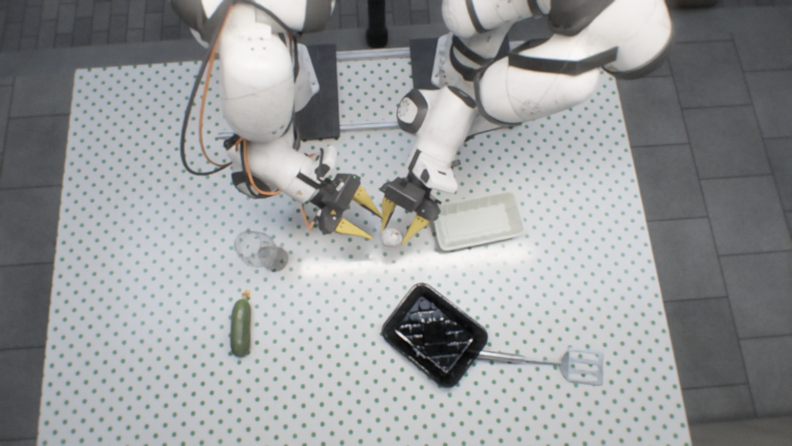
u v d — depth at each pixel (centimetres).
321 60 116.2
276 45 53.9
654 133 210.8
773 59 220.5
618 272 106.0
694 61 220.0
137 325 102.8
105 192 110.4
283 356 101.3
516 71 61.9
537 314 103.7
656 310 103.9
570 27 54.6
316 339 102.2
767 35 223.8
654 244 198.1
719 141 209.9
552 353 101.6
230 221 108.7
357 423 98.0
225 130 112.2
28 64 218.8
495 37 91.2
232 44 52.4
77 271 105.8
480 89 68.8
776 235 199.2
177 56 219.9
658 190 204.1
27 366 185.2
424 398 99.3
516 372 100.6
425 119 80.4
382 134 114.2
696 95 215.6
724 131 211.1
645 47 56.3
